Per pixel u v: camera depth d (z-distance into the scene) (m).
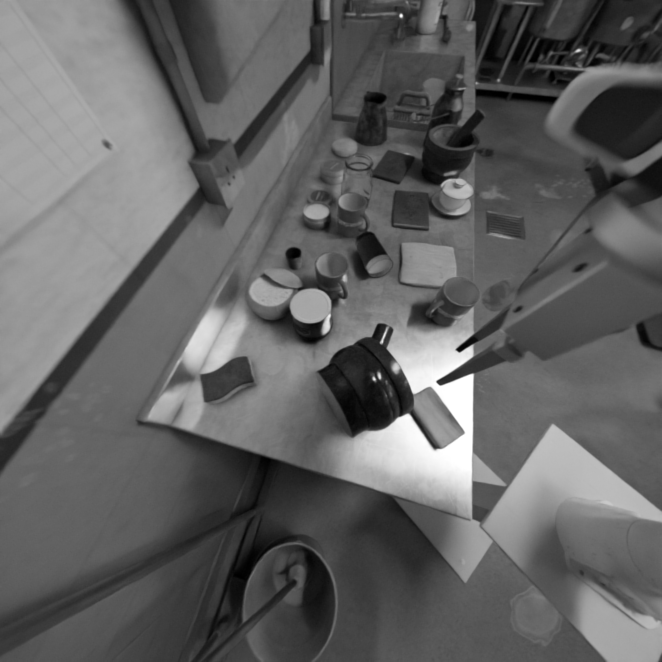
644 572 0.425
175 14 0.351
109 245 0.341
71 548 0.390
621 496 0.598
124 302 0.381
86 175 0.296
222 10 0.336
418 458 0.486
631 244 0.123
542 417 1.365
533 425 1.347
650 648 0.485
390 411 0.399
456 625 1.005
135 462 0.478
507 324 0.174
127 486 0.472
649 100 0.098
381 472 0.475
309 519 1.169
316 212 0.769
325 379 0.415
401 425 0.513
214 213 0.532
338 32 0.950
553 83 2.906
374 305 0.648
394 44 1.470
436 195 0.828
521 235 2.000
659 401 1.398
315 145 0.968
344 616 1.020
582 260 0.148
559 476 0.618
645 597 0.455
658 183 0.103
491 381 1.459
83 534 0.405
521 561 0.546
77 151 0.282
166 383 0.478
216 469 0.833
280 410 0.529
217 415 0.526
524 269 1.840
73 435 0.353
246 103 0.551
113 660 0.549
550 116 0.117
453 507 0.449
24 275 0.265
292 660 0.796
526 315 0.162
